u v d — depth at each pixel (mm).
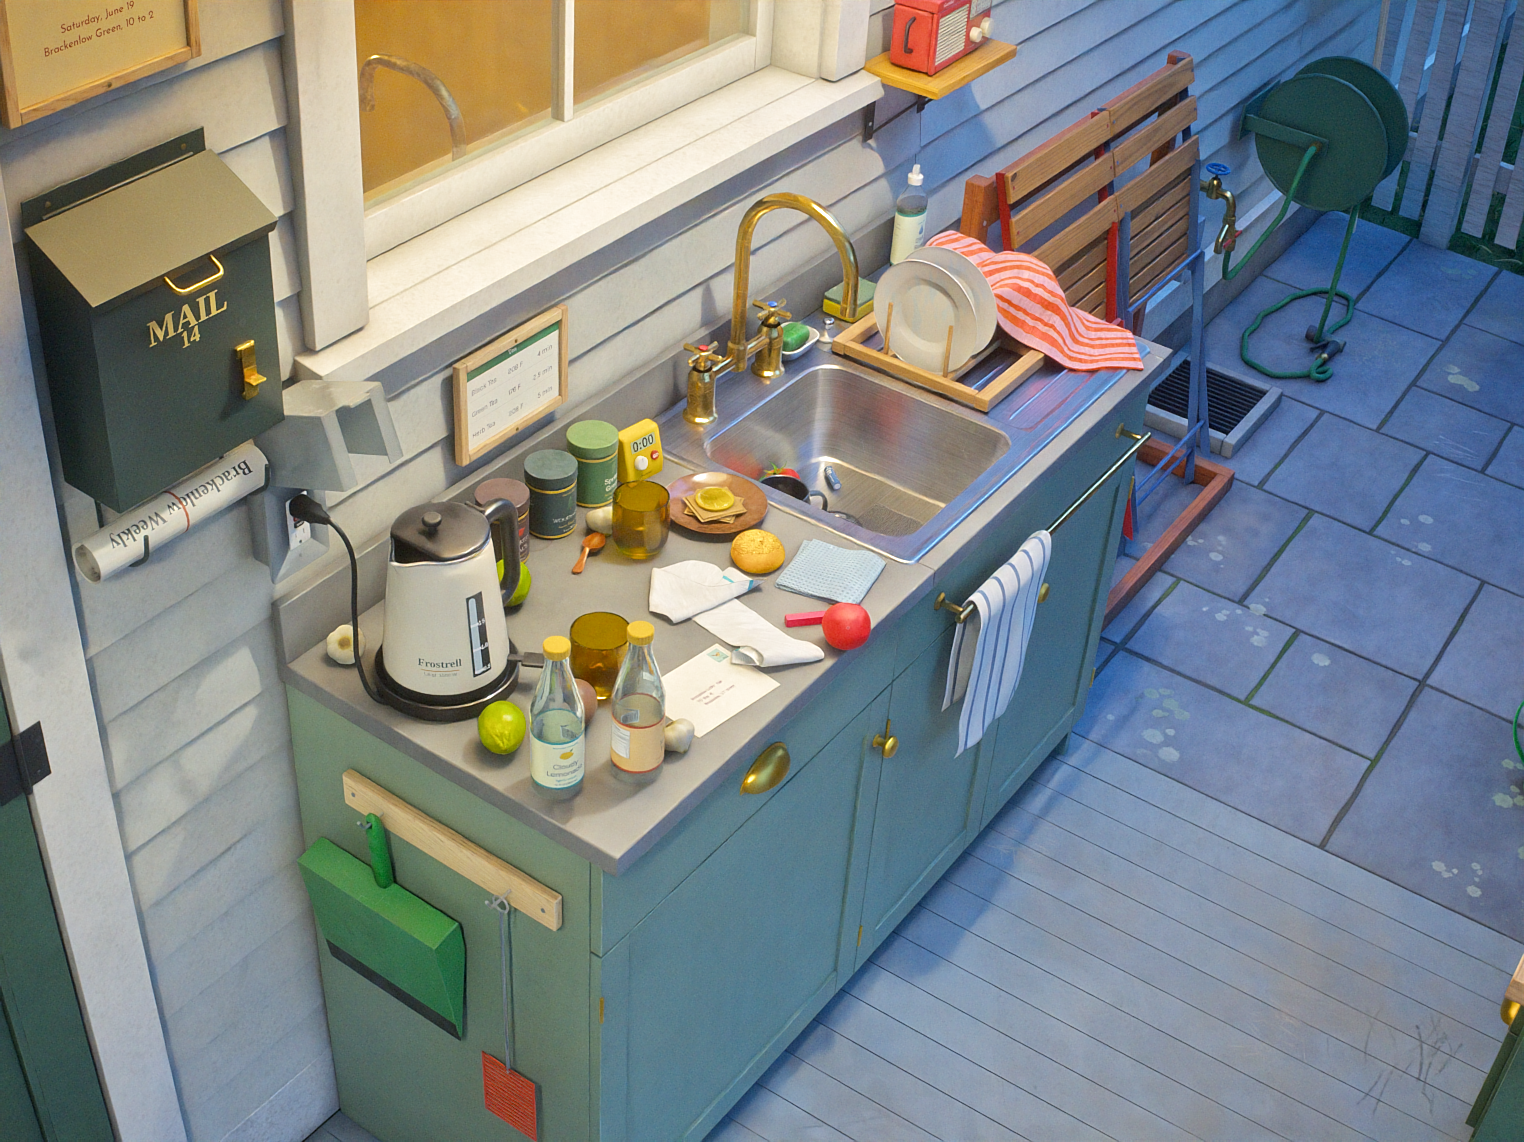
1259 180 5109
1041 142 3745
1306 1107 2967
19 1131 2220
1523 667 3946
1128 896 3347
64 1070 2241
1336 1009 3142
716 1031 2648
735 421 2860
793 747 2470
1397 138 4685
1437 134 5479
